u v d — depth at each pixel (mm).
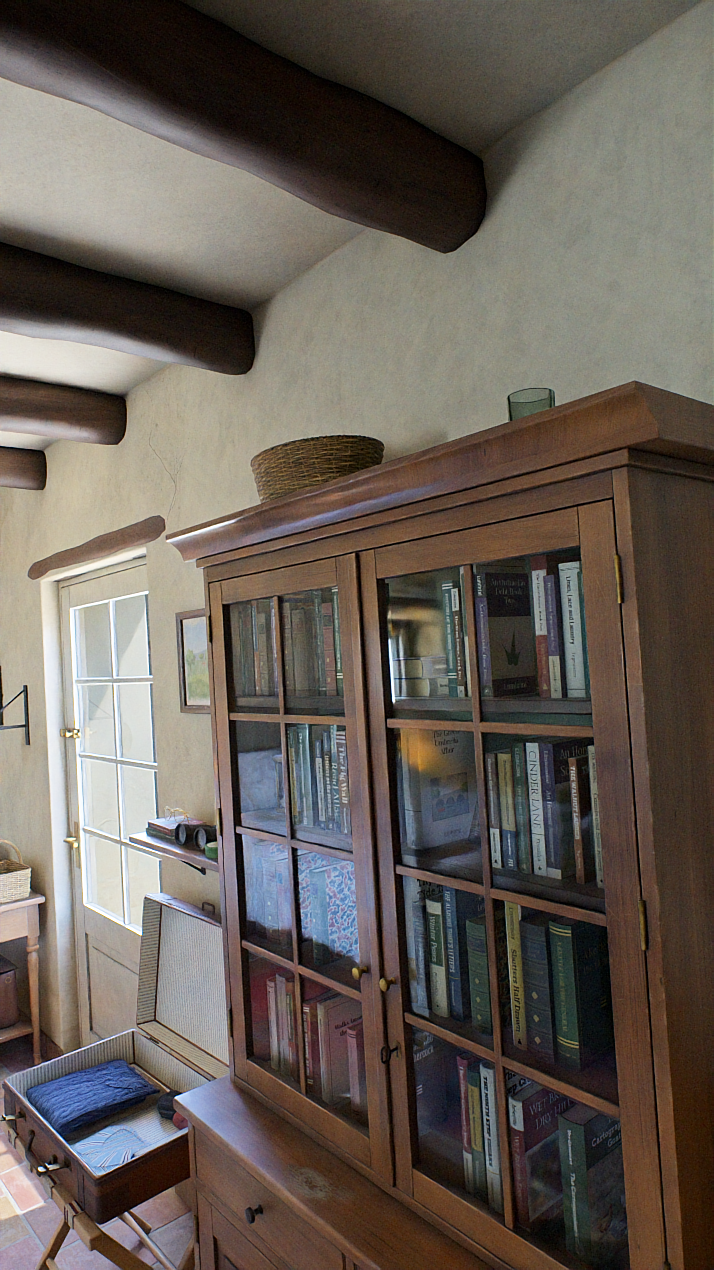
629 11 1235
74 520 3244
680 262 1265
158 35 1113
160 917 2579
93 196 1637
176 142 1245
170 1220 2533
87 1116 2110
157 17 1112
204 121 1200
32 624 3665
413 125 1439
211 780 2439
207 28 1163
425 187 1465
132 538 2804
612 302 1358
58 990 3513
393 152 1414
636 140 1318
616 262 1351
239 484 2279
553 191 1444
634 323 1328
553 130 1441
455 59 1315
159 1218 2545
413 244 1721
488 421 1573
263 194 1666
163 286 2045
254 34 1237
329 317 1948
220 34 1183
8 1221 2572
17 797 3891
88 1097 2184
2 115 1383
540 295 1471
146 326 1988
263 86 1233
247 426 2240
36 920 3564
